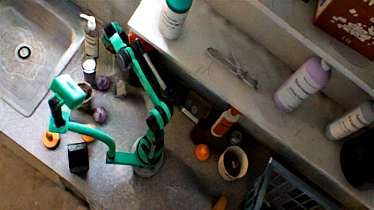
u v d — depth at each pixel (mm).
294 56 1090
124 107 1433
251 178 1487
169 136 1446
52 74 1390
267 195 1444
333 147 1067
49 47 1609
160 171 1381
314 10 735
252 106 1033
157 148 1179
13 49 1555
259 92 1059
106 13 1473
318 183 1568
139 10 1037
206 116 1504
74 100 920
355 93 1066
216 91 1021
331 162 1045
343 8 659
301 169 1557
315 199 1287
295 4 725
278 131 1029
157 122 996
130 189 1322
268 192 1432
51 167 1266
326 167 1033
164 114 1005
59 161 1282
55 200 2058
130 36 1258
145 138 1169
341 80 1058
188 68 1015
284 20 699
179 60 1016
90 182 1288
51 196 2060
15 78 1512
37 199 2031
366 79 708
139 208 1307
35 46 1591
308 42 705
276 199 1428
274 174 1526
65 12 1506
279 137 1023
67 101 922
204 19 1097
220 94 1022
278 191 1502
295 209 1495
